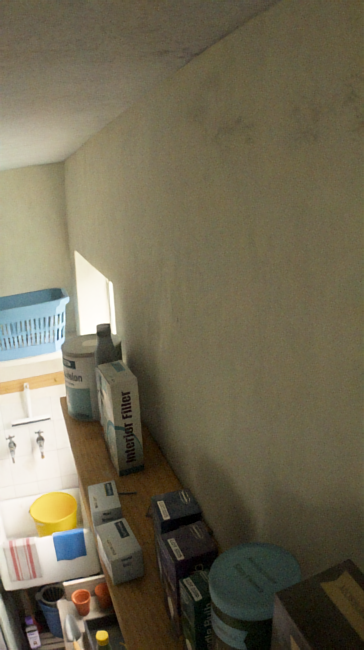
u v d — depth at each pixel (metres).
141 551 0.690
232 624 0.381
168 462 1.028
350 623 0.280
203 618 0.502
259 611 0.367
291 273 0.471
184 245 0.777
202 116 0.642
